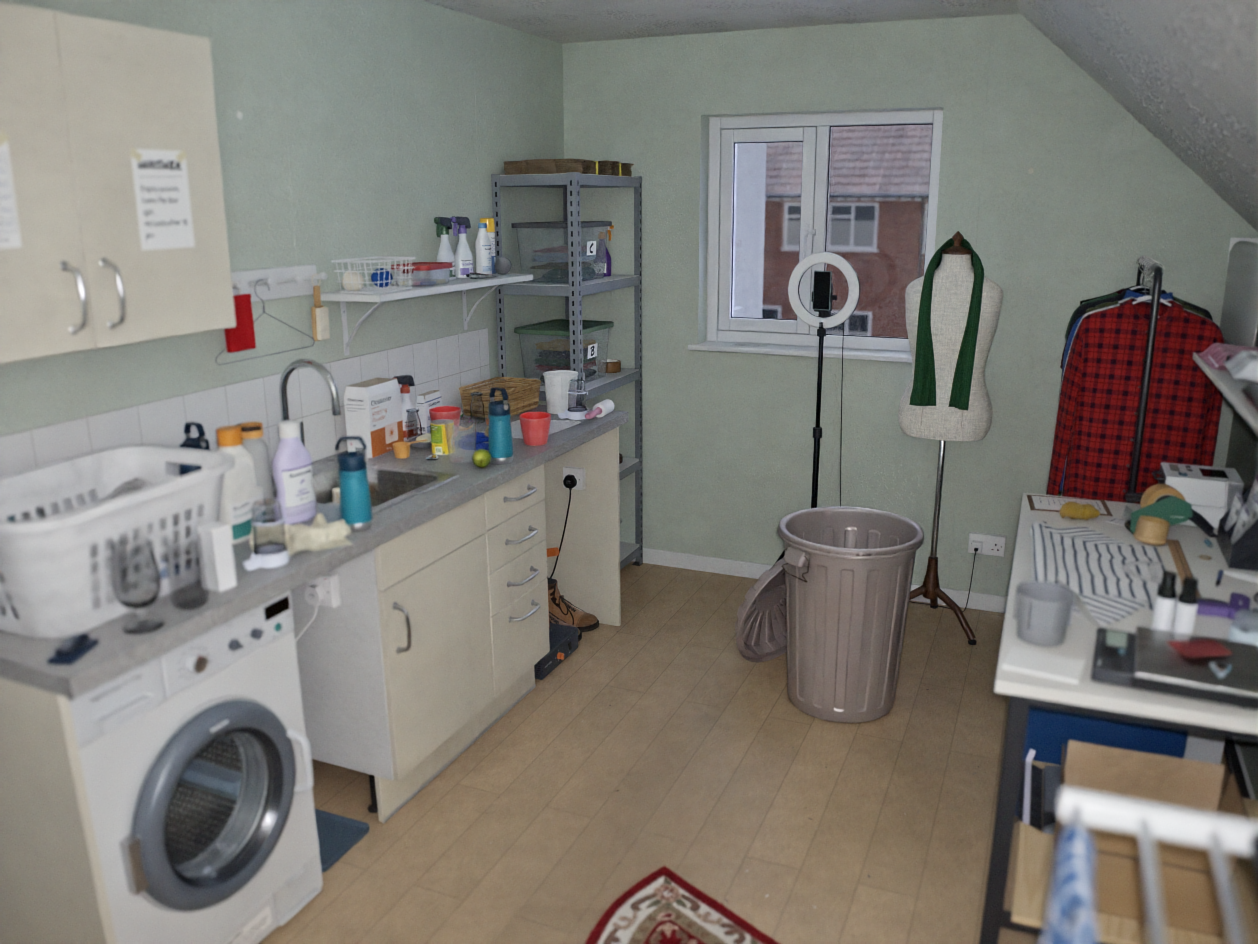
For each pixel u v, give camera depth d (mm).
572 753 3127
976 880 2507
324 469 3010
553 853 2636
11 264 1821
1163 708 1835
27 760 1786
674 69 4171
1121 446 3241
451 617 2875
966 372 3596
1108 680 1913
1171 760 2199
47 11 1826
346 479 2401
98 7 2247
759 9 3583
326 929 2346
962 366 3620
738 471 4507
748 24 3885
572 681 3605
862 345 4262
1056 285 3795
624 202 4405
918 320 3650
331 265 3102
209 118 2220
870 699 3270
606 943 2289
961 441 4084
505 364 4058
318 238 3034
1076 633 2162
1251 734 1827
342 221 3128
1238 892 2142
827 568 3140
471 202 3802
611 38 4203
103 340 2027
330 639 2668
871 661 3221
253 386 2838
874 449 4236
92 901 1818
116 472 2231
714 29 3989
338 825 2749
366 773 2742
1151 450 3210
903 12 3619
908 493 4225
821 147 4126
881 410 4184
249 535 2376
